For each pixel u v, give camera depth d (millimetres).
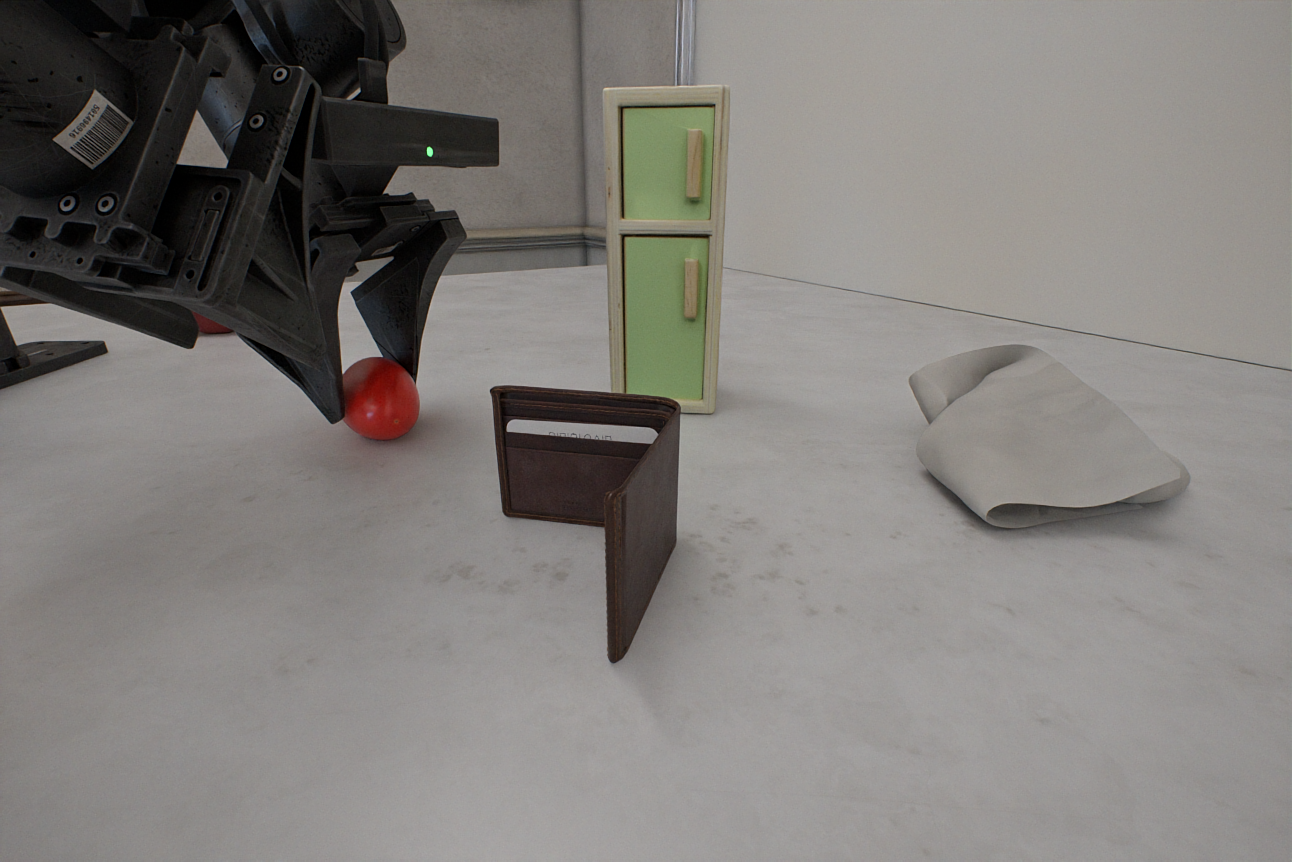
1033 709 191
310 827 154
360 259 356
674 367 421
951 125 760
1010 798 163
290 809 158
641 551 214
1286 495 325
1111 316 657
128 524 287
